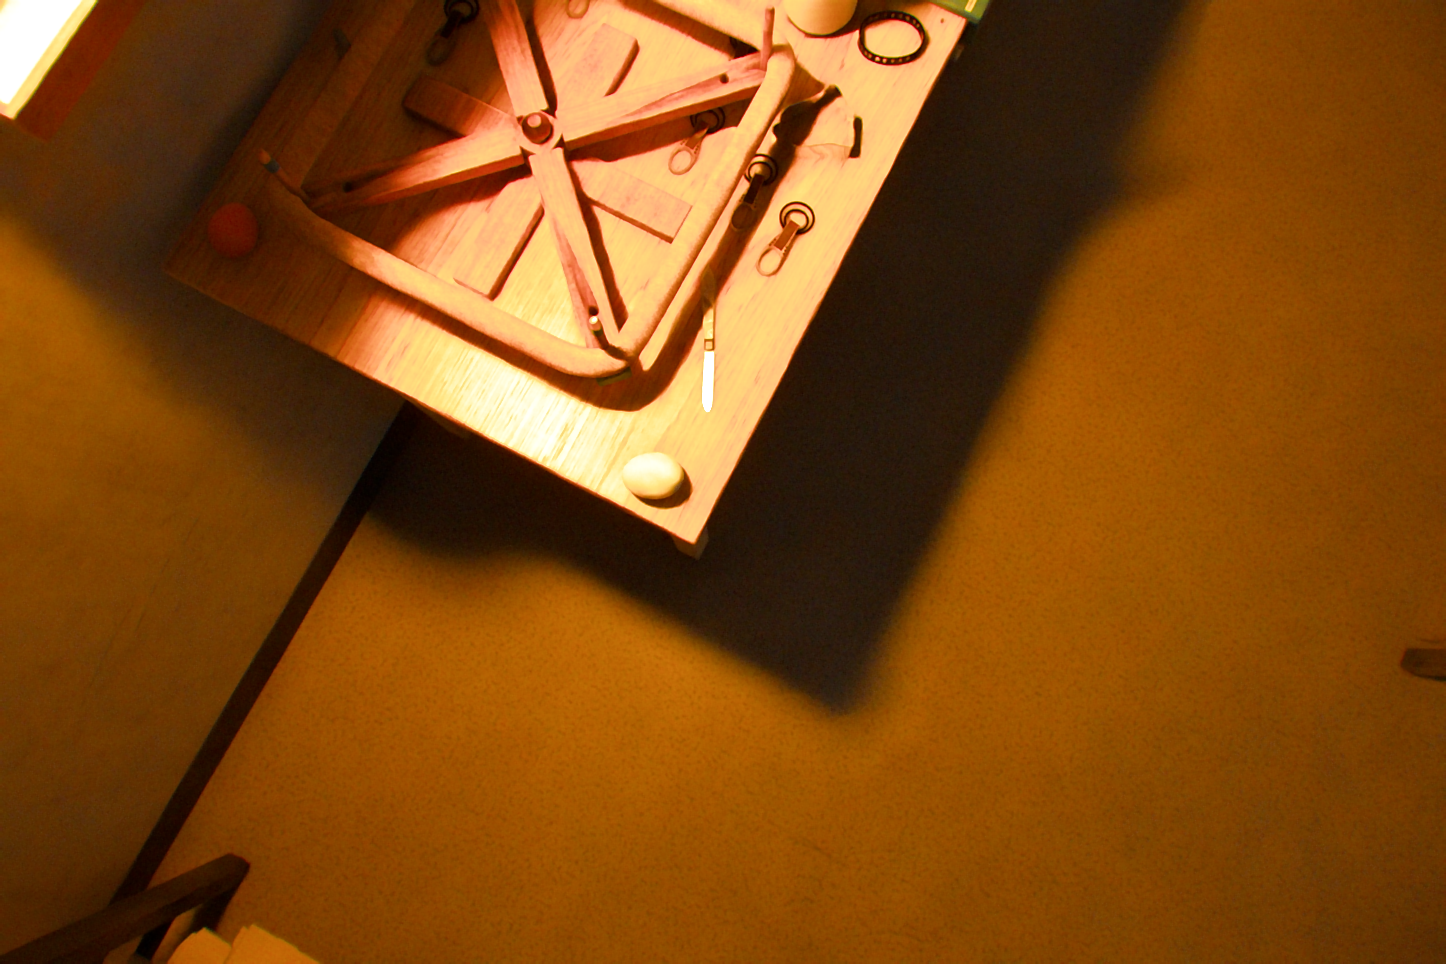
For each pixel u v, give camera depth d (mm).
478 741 1701
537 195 952
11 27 539
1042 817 1687
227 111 972
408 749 1698
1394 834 1686
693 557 1748
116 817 1447
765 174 977
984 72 1927
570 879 1663
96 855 1445
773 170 978
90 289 916
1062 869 1672
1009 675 1727
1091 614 1747
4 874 1245
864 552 1763
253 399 1258
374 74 992
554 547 1760
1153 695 1723
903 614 1744
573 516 1770
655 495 890
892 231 1868
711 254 962
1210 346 1834
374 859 1666
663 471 882
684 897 1660
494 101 988
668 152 980
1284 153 1903
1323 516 1781
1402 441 1806
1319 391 1821
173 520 1220
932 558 1762
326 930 1646
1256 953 1652
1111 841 1681
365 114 985
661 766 1696
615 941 1647
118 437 1051
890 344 1830
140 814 1513
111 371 994
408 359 941
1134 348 1832
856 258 1858
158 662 1348
